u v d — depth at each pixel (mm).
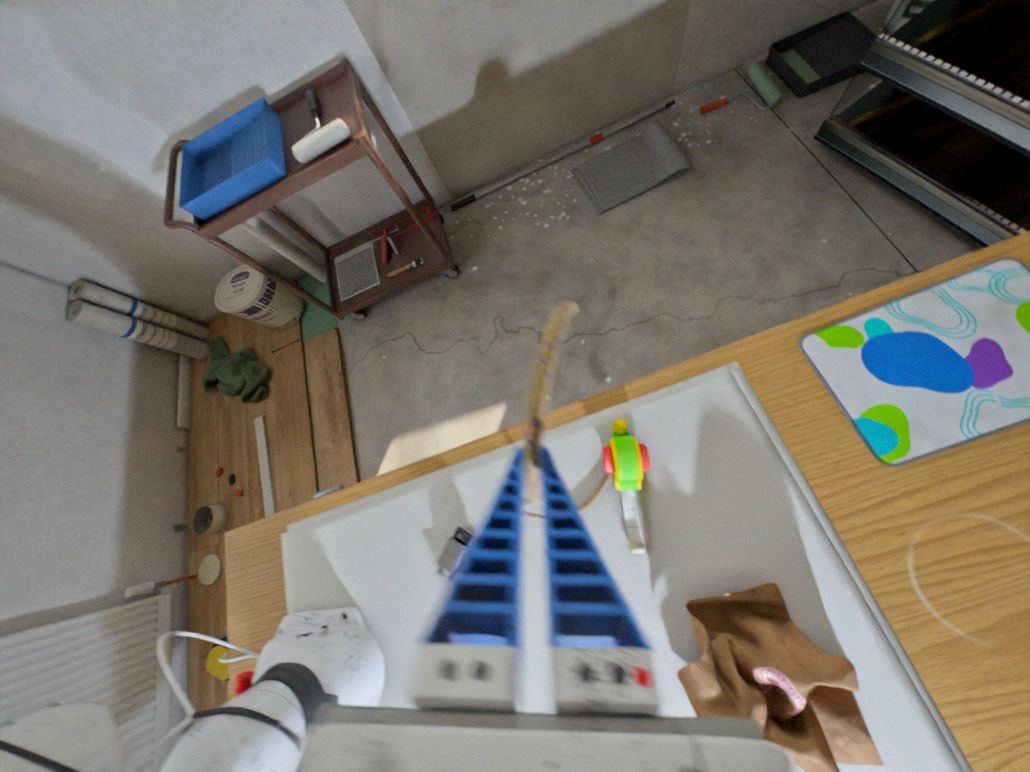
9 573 1099
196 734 343
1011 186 1049
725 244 1348
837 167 1318
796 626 410
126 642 1230
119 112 1065
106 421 1486
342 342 1702
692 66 1502
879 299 493
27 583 1126
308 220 1613
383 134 1374
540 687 468
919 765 360
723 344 1248
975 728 357
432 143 1468
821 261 1240
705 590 452
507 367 1440
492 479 564
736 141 1458
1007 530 393
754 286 1276
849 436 458
